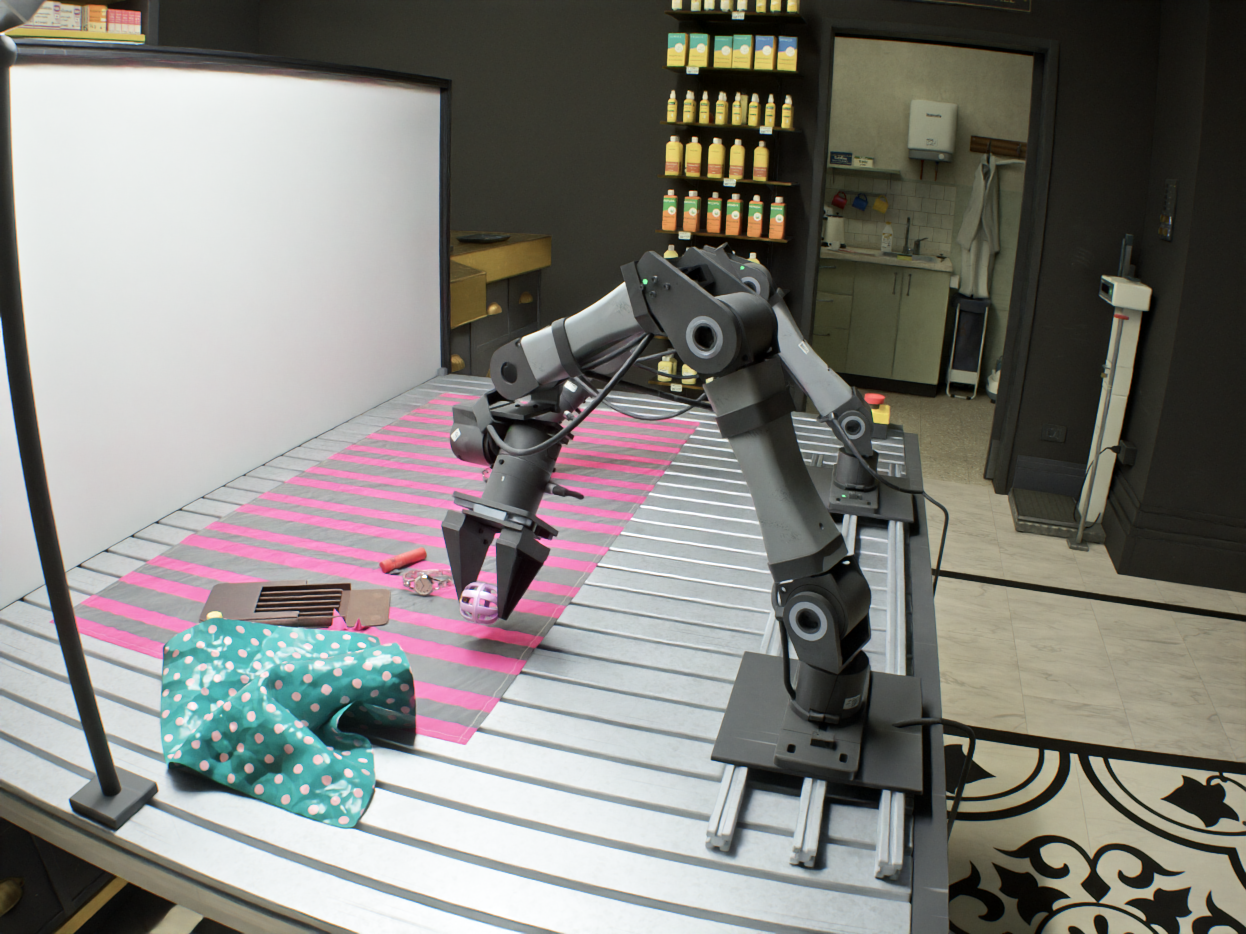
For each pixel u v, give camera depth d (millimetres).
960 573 3281
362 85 1594
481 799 741
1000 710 2427
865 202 5911
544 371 895
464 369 2592
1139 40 3248
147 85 1073
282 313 1486
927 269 5499
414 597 1076
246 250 1362
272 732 729
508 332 3543
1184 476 3133
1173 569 3213
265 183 1377
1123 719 2364
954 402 5710
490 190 4412
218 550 1166
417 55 4285
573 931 607
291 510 1309
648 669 951
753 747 785
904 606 1060
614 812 735
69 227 997
